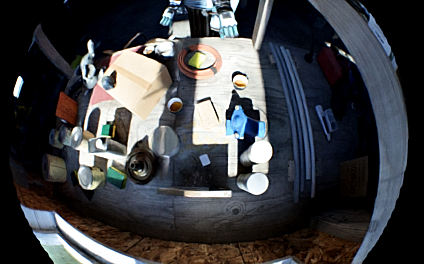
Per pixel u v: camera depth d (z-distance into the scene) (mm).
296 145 603
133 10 2590
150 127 673
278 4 2501
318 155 610
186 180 610
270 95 695
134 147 652
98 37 2398
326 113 635
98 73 726
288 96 664
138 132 669
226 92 704
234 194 589
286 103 683
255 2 2463
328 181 571
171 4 603
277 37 2087
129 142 659
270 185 591
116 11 2747
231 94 701
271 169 609
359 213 272
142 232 549
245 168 615
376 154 349
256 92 701
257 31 654
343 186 522
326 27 2363
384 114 79
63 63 661
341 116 640
